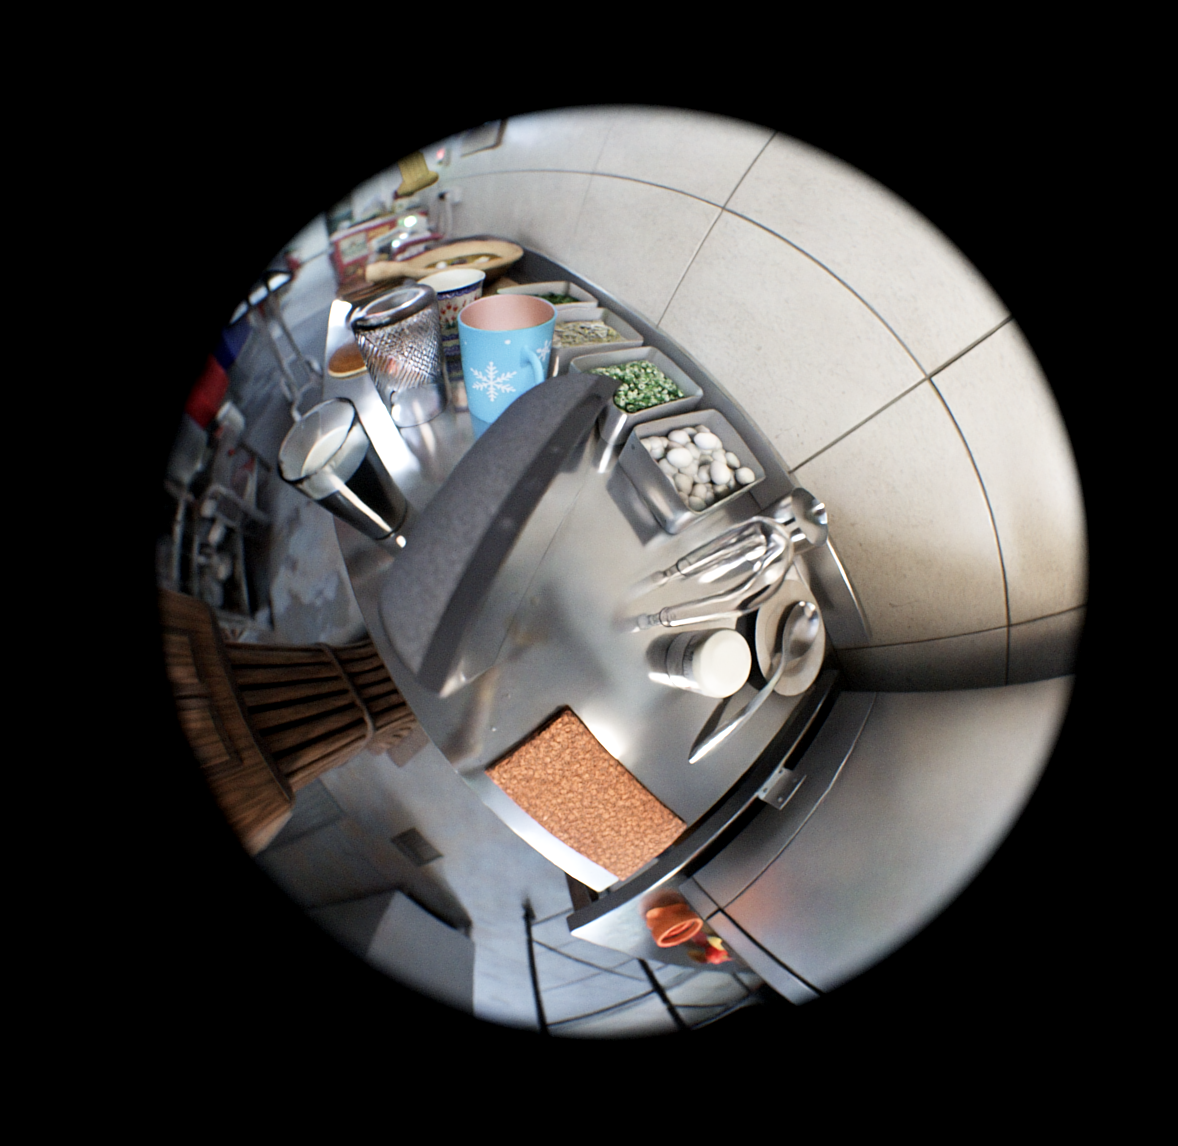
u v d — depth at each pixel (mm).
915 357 105
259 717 116
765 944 70
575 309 288
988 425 70
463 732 188
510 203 233
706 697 264
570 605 246
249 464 499
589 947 586
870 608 290
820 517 267
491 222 311
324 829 405
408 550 107
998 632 111
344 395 205
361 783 611
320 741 215
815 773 251
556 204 206
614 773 211
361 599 183
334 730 274
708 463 302
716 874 191
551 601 241
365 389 218
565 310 282
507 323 208
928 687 223
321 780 516
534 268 352
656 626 266
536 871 738
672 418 271
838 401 205
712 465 275
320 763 198
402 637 87
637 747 231
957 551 152
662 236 191
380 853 502
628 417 256
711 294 226
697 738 250
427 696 186
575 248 282
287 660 233
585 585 255
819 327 166
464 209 296
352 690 375
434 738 178
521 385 225
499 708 204
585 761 206
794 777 267
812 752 287
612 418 264
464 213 313
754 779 299
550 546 253
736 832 250
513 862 726
